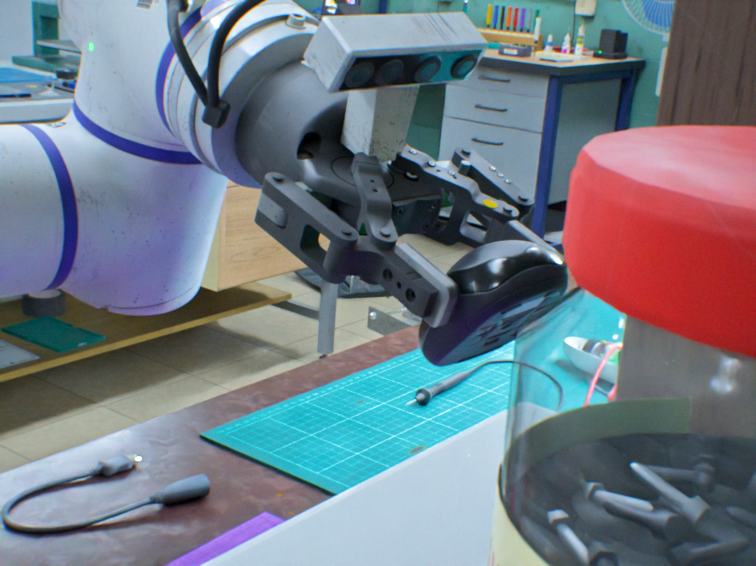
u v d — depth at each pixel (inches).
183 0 23.00
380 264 19.74
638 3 169.10
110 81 25.30
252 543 7.82
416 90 21.61
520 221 22.13
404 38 20.47
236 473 34.56
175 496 32.25
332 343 126.98
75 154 25.77
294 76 22.38
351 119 21.69
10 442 101.95
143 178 26.22
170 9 22.41
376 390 41.49
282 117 21.97
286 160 21.81
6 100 87.31
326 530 8.06
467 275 19.19
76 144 25.99
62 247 25.43
